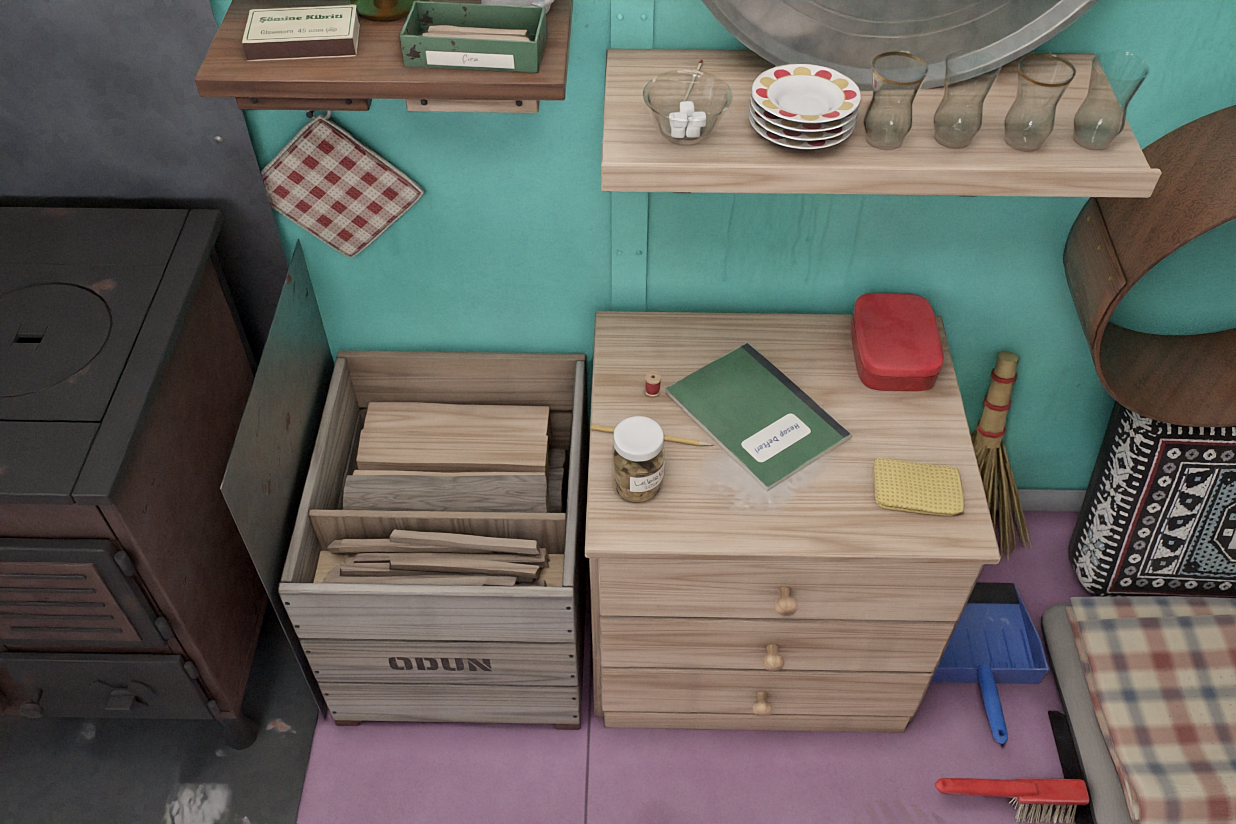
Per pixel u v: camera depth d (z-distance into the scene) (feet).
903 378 4.939
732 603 4.750
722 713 5.569
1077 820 5.375
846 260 5.169
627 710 5.541
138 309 4.320
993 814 5.406
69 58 4.327
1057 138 3.950
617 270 5.215
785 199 4.904
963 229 5.013
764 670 5.222
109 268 4.474
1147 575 5.928
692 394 4.955
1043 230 5.006
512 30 3.857
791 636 4.953
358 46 3.858
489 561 4.936
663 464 4.504
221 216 4.732
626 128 3.988
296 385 5.088
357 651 5.097
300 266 5.123
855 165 3.783
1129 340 5.391
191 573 4.628
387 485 5.240
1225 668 5.541
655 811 5.415
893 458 4.759
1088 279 4.732
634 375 5.074
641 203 4.912
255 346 5.539
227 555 5.042
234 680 5.155
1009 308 5.376
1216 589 5.962
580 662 5.494
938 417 4.910
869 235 5.053
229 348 5.030
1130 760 5.238
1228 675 5.518
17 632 4.460
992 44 4.125
